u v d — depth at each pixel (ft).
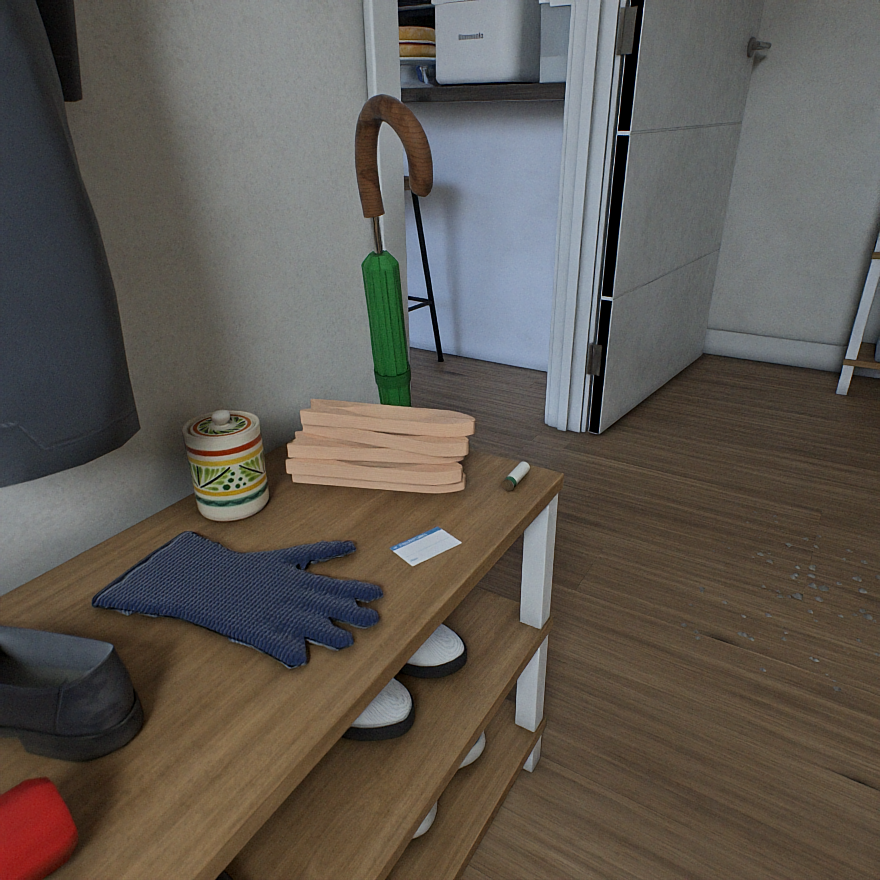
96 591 1.999
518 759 2.962
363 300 3.225
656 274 6.550
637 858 2.847
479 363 8.401
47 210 1.386
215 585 1.950
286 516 2.352
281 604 1.873
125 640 1.812
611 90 5.315
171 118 2.186
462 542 2.196
